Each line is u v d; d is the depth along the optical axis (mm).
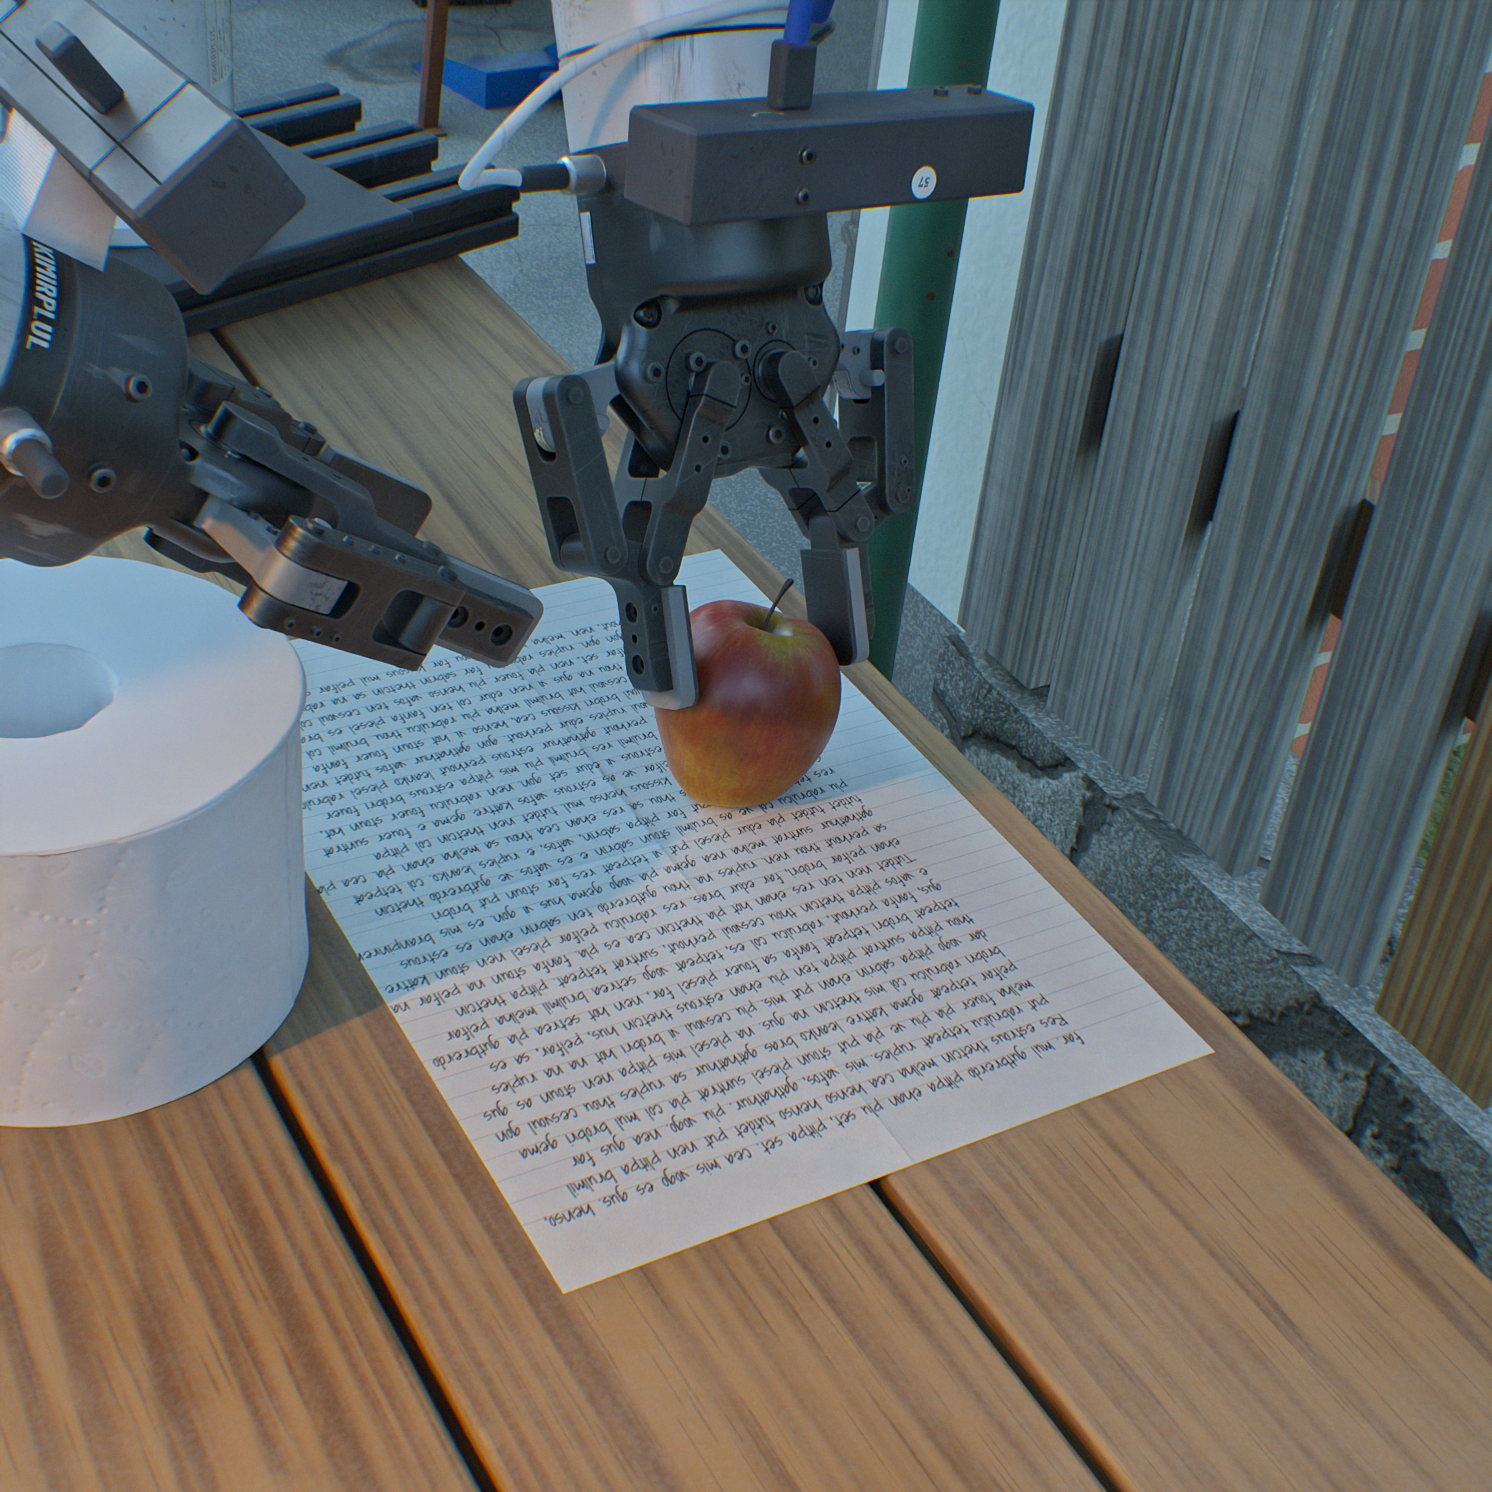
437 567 550
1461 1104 1323
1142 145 1371
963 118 626
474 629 577
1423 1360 560
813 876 695
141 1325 532
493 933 659
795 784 732
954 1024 646
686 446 662
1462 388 1185
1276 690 1370
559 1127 598
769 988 651
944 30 1299
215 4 918
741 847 703
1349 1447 536
